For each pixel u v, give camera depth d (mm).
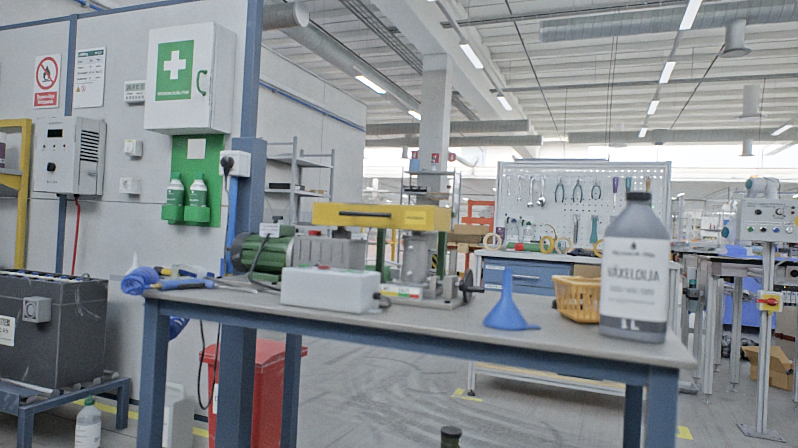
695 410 3014
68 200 2601
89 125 2409
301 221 6784
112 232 2464
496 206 3591
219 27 2117
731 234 6478
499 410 2837
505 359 843
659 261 827
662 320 827
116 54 2487
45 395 2060
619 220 864
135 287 1063
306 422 2521
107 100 2501
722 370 4012
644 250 834
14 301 2164
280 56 6173
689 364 722
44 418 2402
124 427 2335
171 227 2325
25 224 2666
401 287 1115
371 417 2632
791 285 2903
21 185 2644
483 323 915
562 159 8426
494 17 9332
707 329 3166
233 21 2225
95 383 2231
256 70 2197
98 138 2455
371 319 917
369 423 2550
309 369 3440
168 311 1117
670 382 748
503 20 9469
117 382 2290
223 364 1608
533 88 13641
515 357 837
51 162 2385
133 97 2390
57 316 2062
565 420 2736
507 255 2999
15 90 2766
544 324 960
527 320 995
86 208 2535
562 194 3433
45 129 2425
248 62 2184
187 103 2128
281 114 6257
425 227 1147
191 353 2262
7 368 2169
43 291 2097
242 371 1586
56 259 2601
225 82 2165
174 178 2234
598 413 2873
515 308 904
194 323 2260
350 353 3929
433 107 10053
